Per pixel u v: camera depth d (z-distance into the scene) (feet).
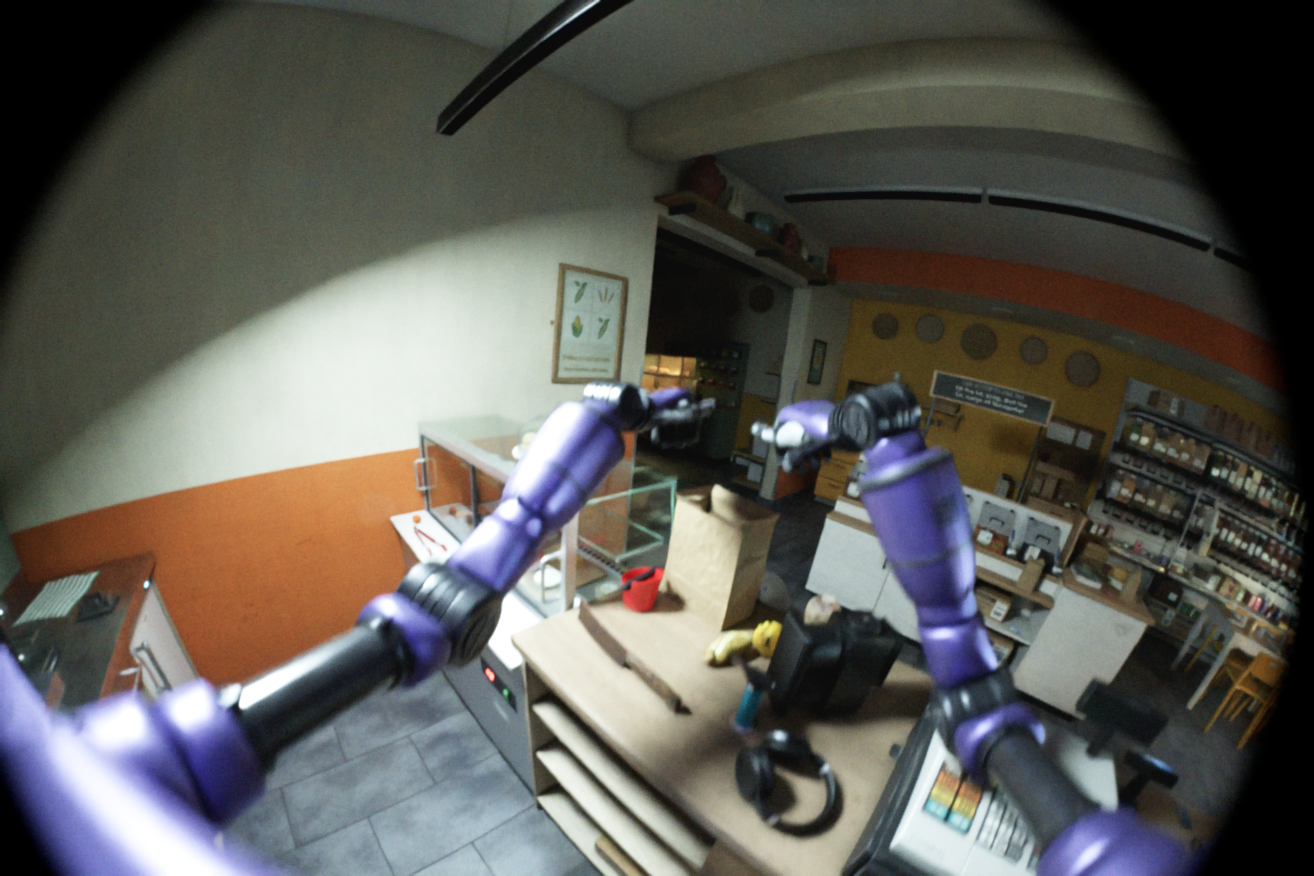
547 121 5.103
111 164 1.708
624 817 3.436
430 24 3.211
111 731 0.444
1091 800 0.693
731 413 20.155
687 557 3.782
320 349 4.481
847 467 15.487
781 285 17.299
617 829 3.314
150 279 2.687
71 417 2.454
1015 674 6.288
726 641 3.190
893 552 1.681
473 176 4.842
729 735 2.540
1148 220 3.329
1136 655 7.209
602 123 5.691
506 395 6.702
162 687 2.980
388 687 1.326
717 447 20.446
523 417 7.087
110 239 2.131
